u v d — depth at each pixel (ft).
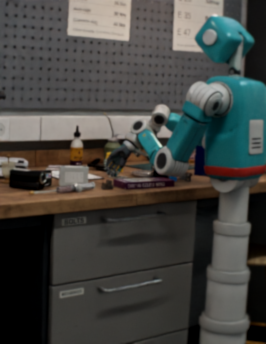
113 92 8.924
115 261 6.739
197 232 10.255
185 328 7.506
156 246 7.045
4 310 7.017
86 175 6.943
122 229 6.742
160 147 6.732
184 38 9.557
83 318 6.584
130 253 6.843
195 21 9.646
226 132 6.426
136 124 7.056
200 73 9.825
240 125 6.314
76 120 8.479
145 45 9.151
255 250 9.065
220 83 6.432
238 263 6.617
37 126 8.151
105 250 6.645
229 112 6.389
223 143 6.420
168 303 7.255
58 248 6.308
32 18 8.066
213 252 6.741
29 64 8.121
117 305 6.825
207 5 9.752
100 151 8.889
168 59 9.426
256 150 6.510
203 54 9.818
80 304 6.541
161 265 7.122
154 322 7.166
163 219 7.057
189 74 9.697
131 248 6.843
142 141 6.901
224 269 6.630
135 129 7.024
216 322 6.646
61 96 8.449
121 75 8.969
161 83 9.470
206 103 6.152
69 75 8.482
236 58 6.541
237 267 6.620
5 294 6.980
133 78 9.095
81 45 8.534
